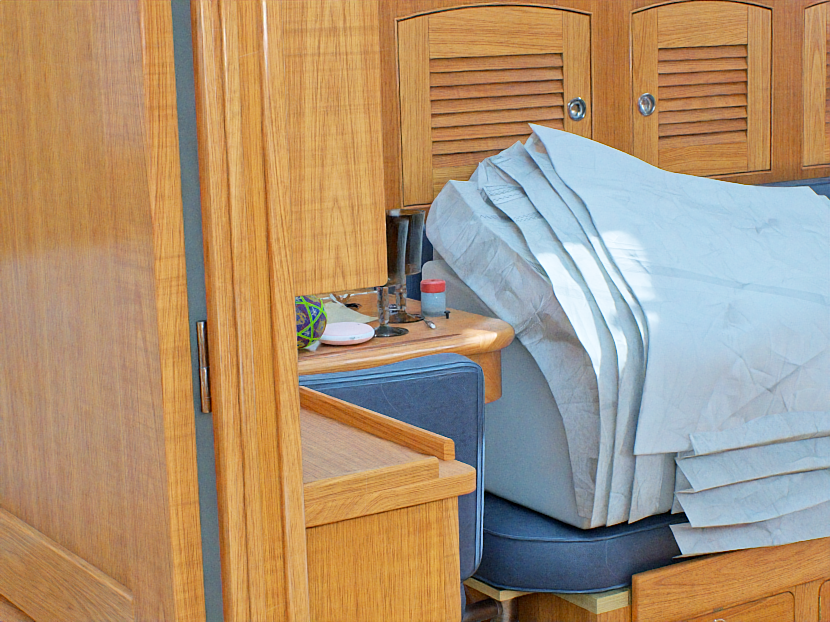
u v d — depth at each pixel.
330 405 1.748
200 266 1.451
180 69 1.437
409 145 2.953
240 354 1.372
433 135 2.983
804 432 2.555
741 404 2.483
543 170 2.779
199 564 1.444
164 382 1.403
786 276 2.631
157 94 1.365
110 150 1.431
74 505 1.639
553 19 3.086
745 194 2.902
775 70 3.401
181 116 1.447
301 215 1.405
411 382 2.139
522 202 2.710
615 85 3.184
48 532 1.712
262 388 1.396
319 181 1.410
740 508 2.523
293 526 1.422
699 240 2.659
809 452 2.597
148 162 1.370
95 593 1.593
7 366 1.754
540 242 2.567
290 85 1.383
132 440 1.470
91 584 1.599
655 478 2.466
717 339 2.447
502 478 2.678
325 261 1.424
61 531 1.679
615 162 2.842
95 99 1.470
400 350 2.349
